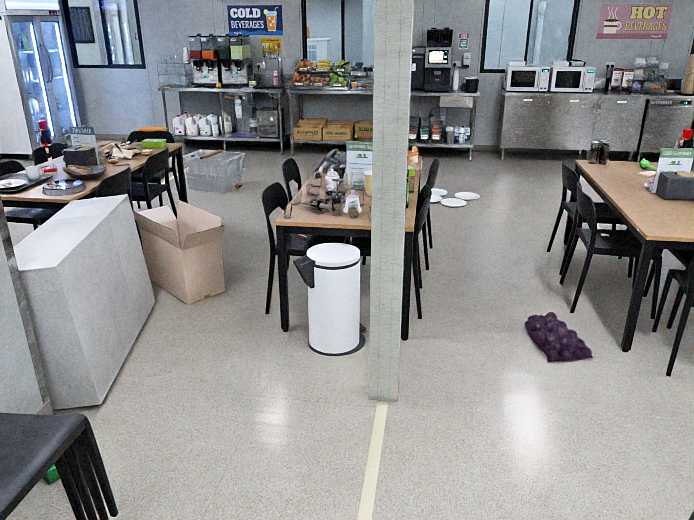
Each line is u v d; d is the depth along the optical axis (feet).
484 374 10.511
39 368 8.978
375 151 8.154
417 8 25.702
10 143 25.738
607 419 9.336
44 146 14.253
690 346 11.388
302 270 10.420
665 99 23.842
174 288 13.332
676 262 15.255
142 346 11.418
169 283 13.455
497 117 26.973
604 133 24.769
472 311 12.747
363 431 9.075
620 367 10.713
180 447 8.745
